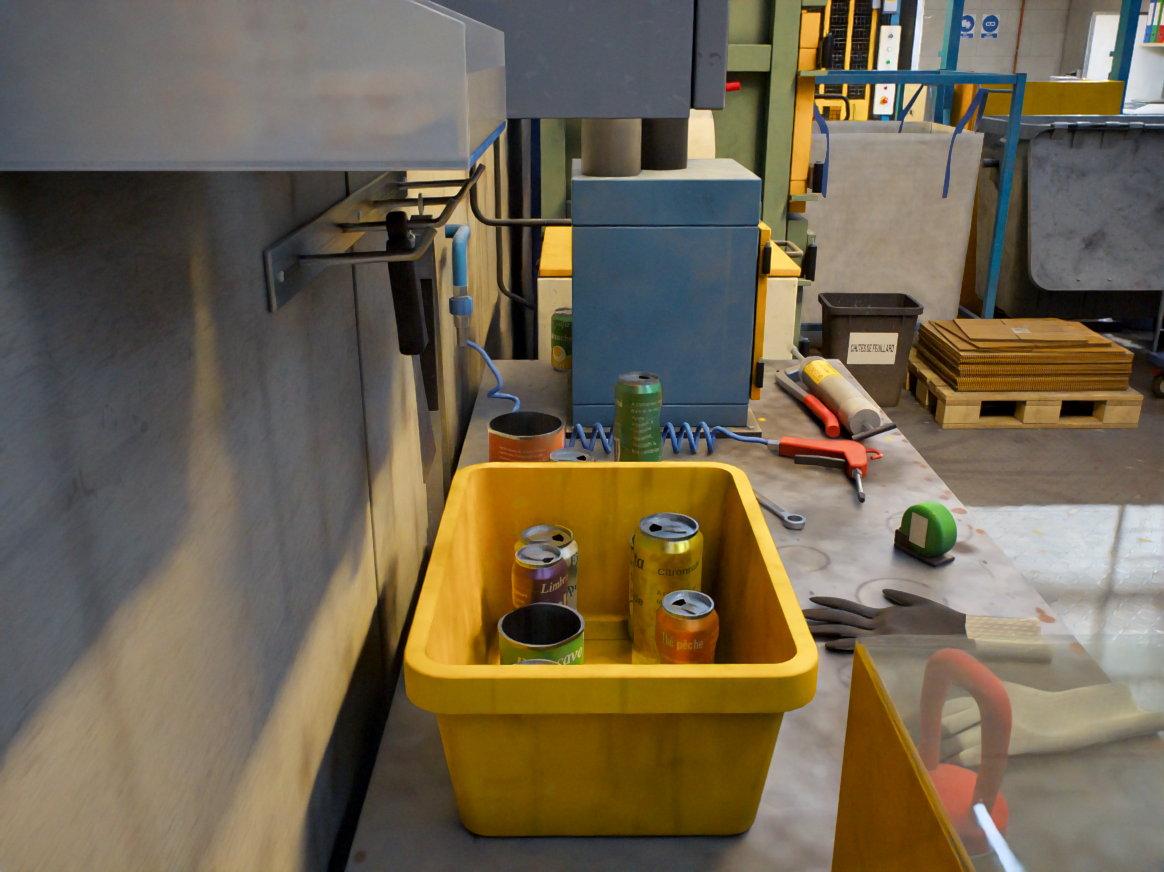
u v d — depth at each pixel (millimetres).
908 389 4720
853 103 7835
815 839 809
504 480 1082
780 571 864
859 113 7861
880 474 1504
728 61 2822
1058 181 4640
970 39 9537
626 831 805
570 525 1094
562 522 1093
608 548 1100
